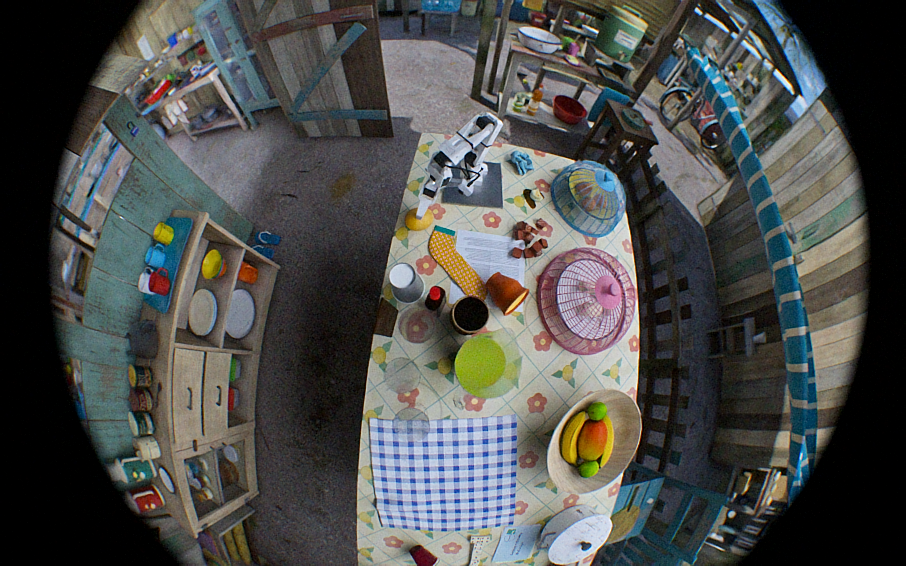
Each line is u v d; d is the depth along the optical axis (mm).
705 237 1835
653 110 2574
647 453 998
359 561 333
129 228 418
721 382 1315
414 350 593
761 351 933
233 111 1520
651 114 2505
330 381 1201
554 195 767
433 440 517
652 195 1449
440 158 540
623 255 736
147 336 429
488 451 515
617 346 632
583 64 1235
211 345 802
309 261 1422
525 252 688
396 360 581
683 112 2061
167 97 960
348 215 1550
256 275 1248
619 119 1160
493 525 428
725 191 1513
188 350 604
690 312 1039
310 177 1633
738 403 1001
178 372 521
